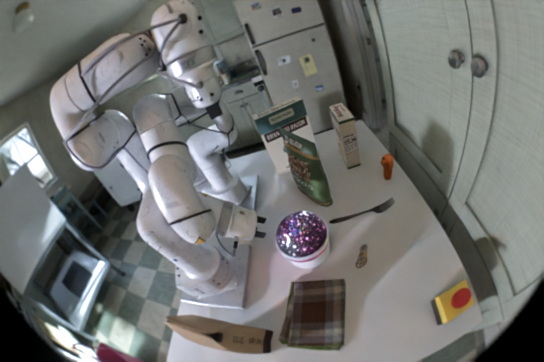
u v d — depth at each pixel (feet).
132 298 2.835
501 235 0.420
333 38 7.785
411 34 1.267
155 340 1.740
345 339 0.596
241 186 2.160
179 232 0.901
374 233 1.263
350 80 7.547
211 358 0.592
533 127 0.280
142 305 2.665
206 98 0.835
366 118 6.725
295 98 2.240
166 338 1.857
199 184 4.278
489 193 0.638
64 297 1.583
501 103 0.520
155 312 2.515
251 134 7.840
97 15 5.264
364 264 0.975
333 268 1.145
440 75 1.071
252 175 2.619
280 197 2.070
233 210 1.154
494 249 0.434
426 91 1.329
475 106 0.742
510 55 0.375
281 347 0.660
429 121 1.390
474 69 0.611
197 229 0.910
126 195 6.342
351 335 0.609
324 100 6.445
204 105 0.852
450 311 0.330
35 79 4.847
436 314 0.415
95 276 2.777
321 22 5.382
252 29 5.589
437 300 0.468
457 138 0.988
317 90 6.297
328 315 0.796
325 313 0.818
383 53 1.893
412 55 1.375
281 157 2.324
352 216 1.486
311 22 5.404
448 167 1.143
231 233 1.093
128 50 0.655
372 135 2.395
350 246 1.259
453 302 0.347
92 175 8.694
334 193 1.835
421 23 1.073
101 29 6.675
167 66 0.789
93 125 0.749
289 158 1.867
